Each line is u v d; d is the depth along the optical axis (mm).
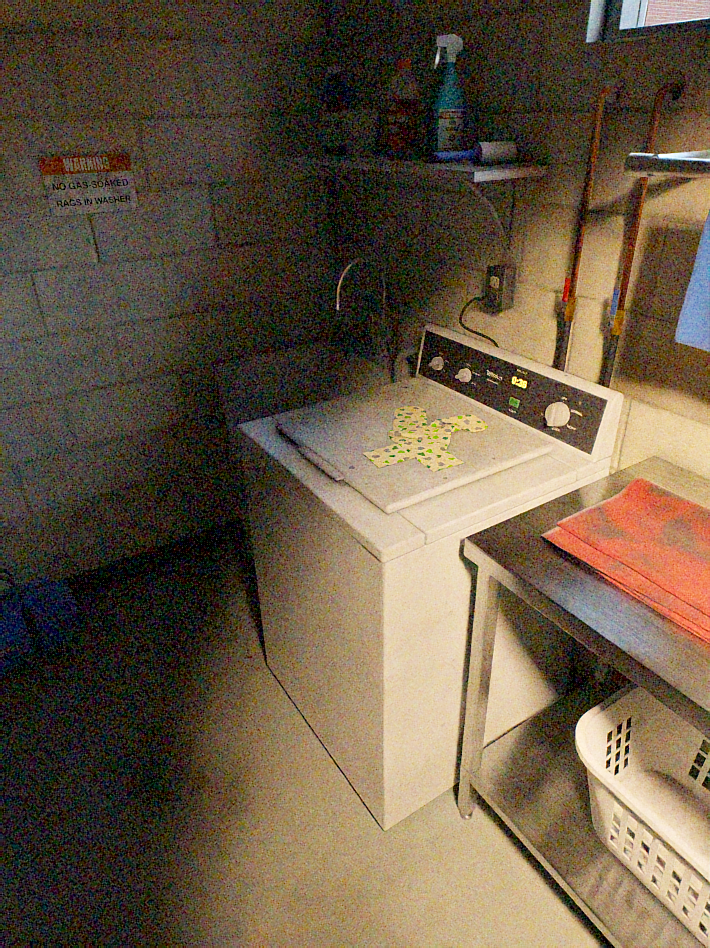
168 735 1949
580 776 1586
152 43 1911
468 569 1386
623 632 1035
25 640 2112
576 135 1489
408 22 1834
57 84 1829
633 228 1383
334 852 1635
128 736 1949
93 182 1966
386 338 2271
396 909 1518
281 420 1673
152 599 2493
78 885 1580
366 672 1452
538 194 1624
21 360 2061
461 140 1689
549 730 1703
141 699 2071
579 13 1402
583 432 1505
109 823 1714
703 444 1441
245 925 1495
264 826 1697
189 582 2579
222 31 1998
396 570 1255
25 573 2356
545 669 1779
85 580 2496
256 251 2340
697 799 1527
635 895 1350
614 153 1424
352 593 1393
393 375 2103
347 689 1584
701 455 1453
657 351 1470
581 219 1484
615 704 1449
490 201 1765
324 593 1531
